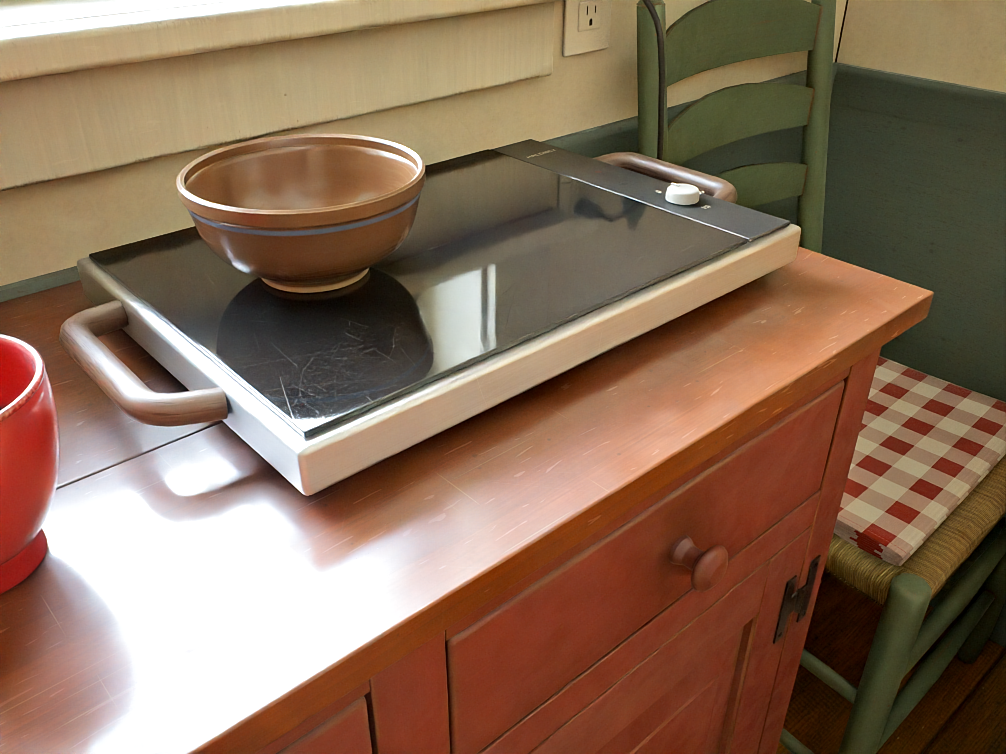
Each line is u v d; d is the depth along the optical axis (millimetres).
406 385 458
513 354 495
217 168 574
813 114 1196
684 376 553
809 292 656
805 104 1189
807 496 703
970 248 1243
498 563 411
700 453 504
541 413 517
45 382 376
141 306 544
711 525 601
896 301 643
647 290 564
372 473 468
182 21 612
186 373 503
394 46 766
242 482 461
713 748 817
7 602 389
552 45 889
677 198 684
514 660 495
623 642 584
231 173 584
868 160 1310
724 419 512
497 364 487
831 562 963
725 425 512
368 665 375
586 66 956
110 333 600
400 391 455
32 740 329
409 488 457
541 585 483
